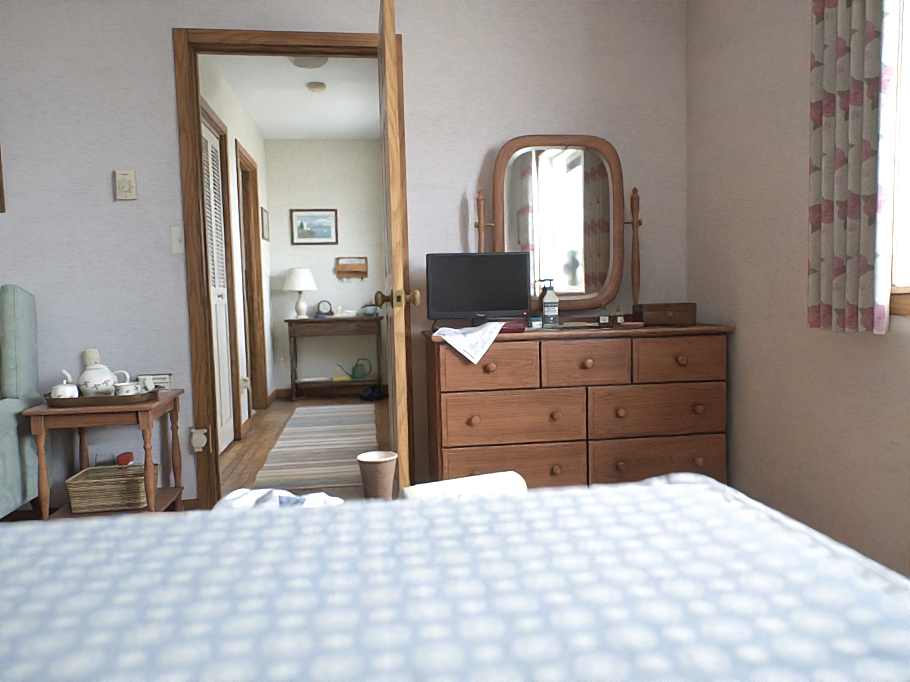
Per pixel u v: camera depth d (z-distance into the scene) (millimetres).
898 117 1961
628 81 3175
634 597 713
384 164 2643
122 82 2890
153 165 2928
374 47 3003
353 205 6570
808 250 2199
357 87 4908
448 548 874
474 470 2723
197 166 2951
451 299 2864
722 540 880
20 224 2876
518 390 2728
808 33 2345
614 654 608
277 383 6592
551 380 2739
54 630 675
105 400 2554
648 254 3245
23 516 2946
